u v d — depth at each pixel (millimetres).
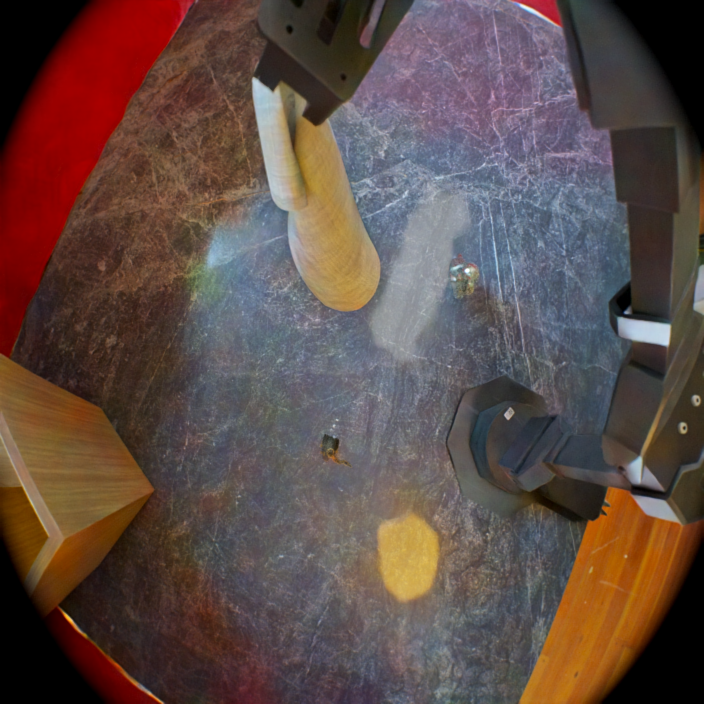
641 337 161
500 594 583
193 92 763
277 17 111
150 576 608
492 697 555
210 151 736
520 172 702
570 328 650
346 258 394
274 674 575
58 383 670
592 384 632
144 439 647
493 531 601
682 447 194
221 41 784
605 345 642
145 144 747
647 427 177
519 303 661
